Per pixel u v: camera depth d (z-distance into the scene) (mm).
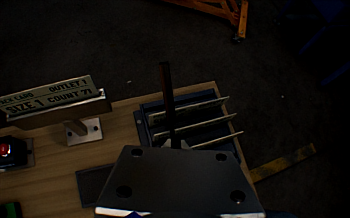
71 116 300
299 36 1530
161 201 70
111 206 64
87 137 400
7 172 341
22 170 350
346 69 1220
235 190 77
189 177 87
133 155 101
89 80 241
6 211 291
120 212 62
